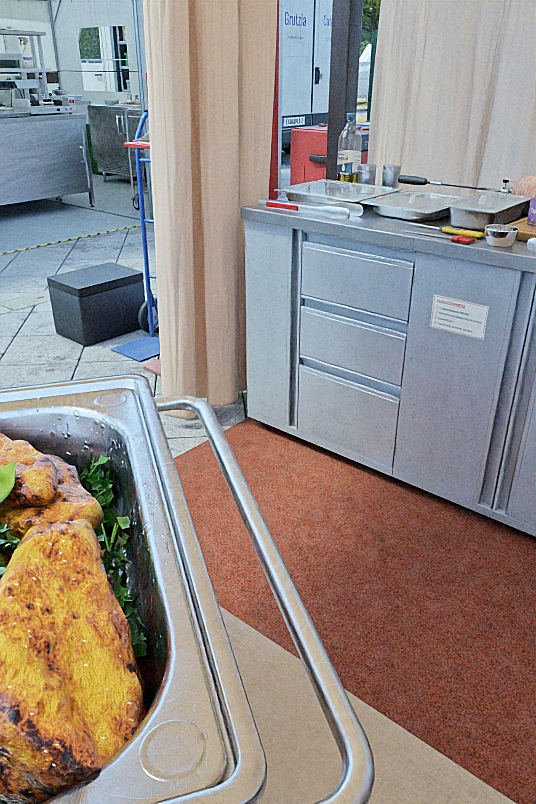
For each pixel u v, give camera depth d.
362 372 2.193
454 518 2.142
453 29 2.403
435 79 2.500
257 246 2.301
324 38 9.453
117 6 8.126
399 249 1.939
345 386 2.264
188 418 2.643
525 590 1.848
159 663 0.295
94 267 3.655
